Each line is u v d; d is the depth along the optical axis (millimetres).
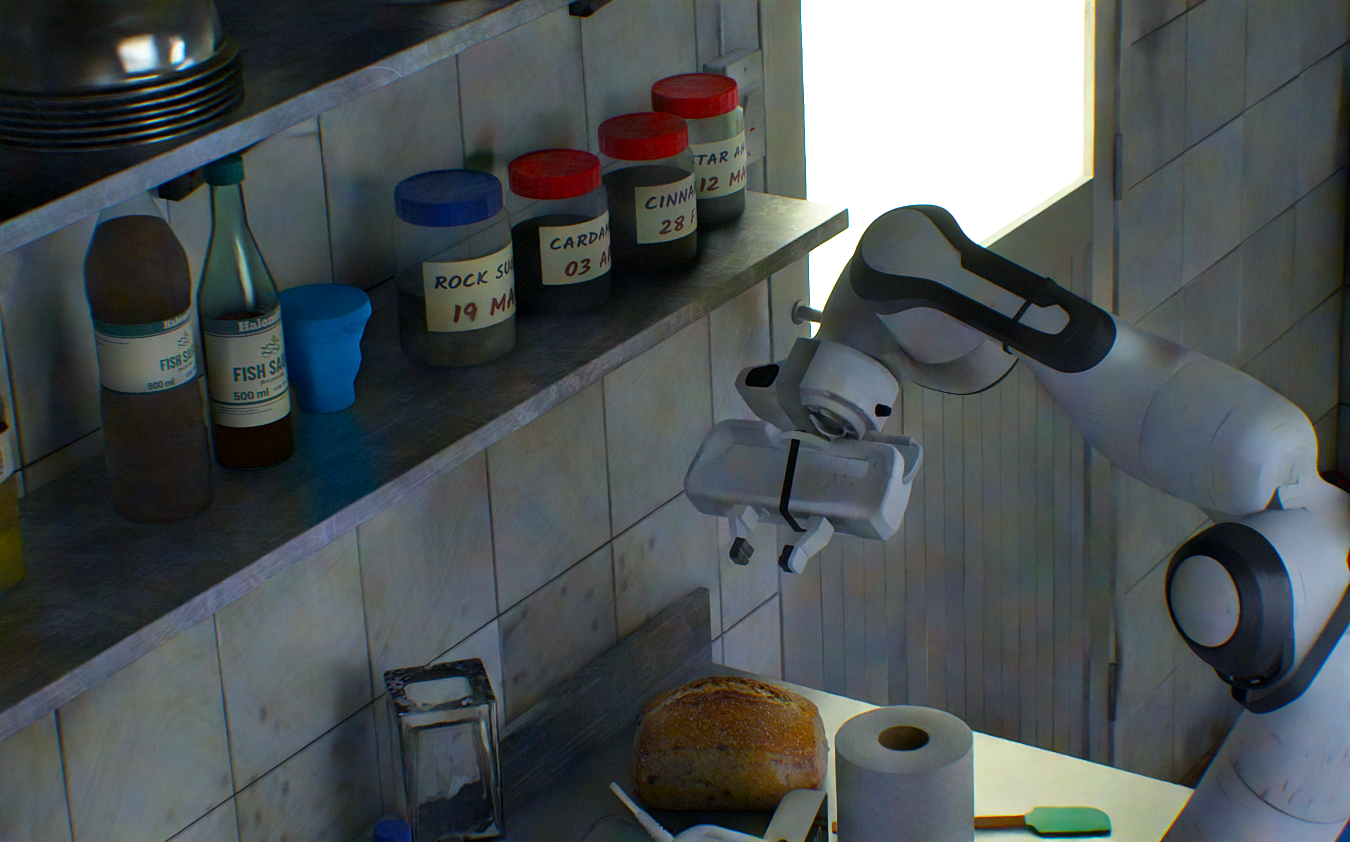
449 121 2945
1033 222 4028
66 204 2175
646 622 3403
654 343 2843
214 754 2822
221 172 2491
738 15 3338
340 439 2628
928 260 2545
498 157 3021
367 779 3025
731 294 2940
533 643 3225
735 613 3562
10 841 2617
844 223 3096
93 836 2704
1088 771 3232
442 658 3094
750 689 3216
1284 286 4786
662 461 3371
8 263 2493
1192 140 4396
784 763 3153
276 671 2876
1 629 2331
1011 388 4089
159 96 2267
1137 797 3180
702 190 3043
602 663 3301
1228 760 2416
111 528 2486
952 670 4090
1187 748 4791
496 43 2986
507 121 3023
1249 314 4688
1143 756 4653
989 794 3198
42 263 2525
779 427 2727
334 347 2643
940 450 3951
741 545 2622
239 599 2812
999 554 4149
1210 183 4477
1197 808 2447
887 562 3882
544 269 2845
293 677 2899
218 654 2806
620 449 3297
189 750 2792
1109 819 3134
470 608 3118
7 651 2298
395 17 2544
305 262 2805
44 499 2542
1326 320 4962
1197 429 2398
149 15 2263
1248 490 2382
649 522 3372
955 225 2565
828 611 3776
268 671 2866
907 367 2667
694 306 2889
